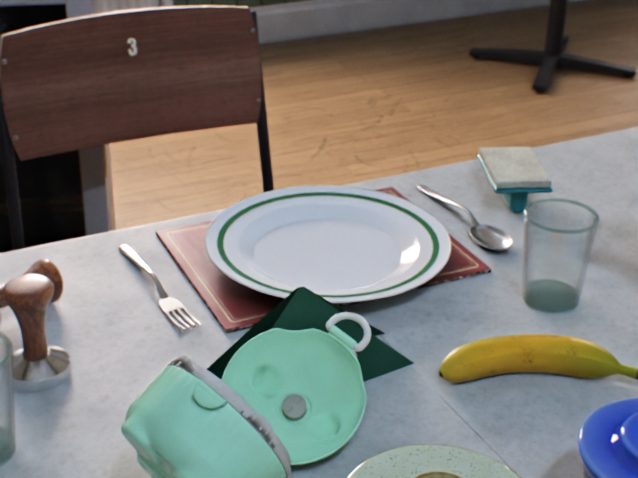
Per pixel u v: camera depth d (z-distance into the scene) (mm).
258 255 1171
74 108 1683
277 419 923
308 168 3212
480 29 4428
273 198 1260
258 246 1188
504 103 3707
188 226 1239
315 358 939
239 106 1793
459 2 4539
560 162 1428
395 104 3679
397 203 1254
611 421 816
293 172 3186
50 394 966
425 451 783
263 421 762
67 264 1169
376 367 997
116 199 3009
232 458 751
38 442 908
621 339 1061
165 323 1071
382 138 3421
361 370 989
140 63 1711
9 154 1661
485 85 3857
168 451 749
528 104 3703
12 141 1649
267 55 4095
